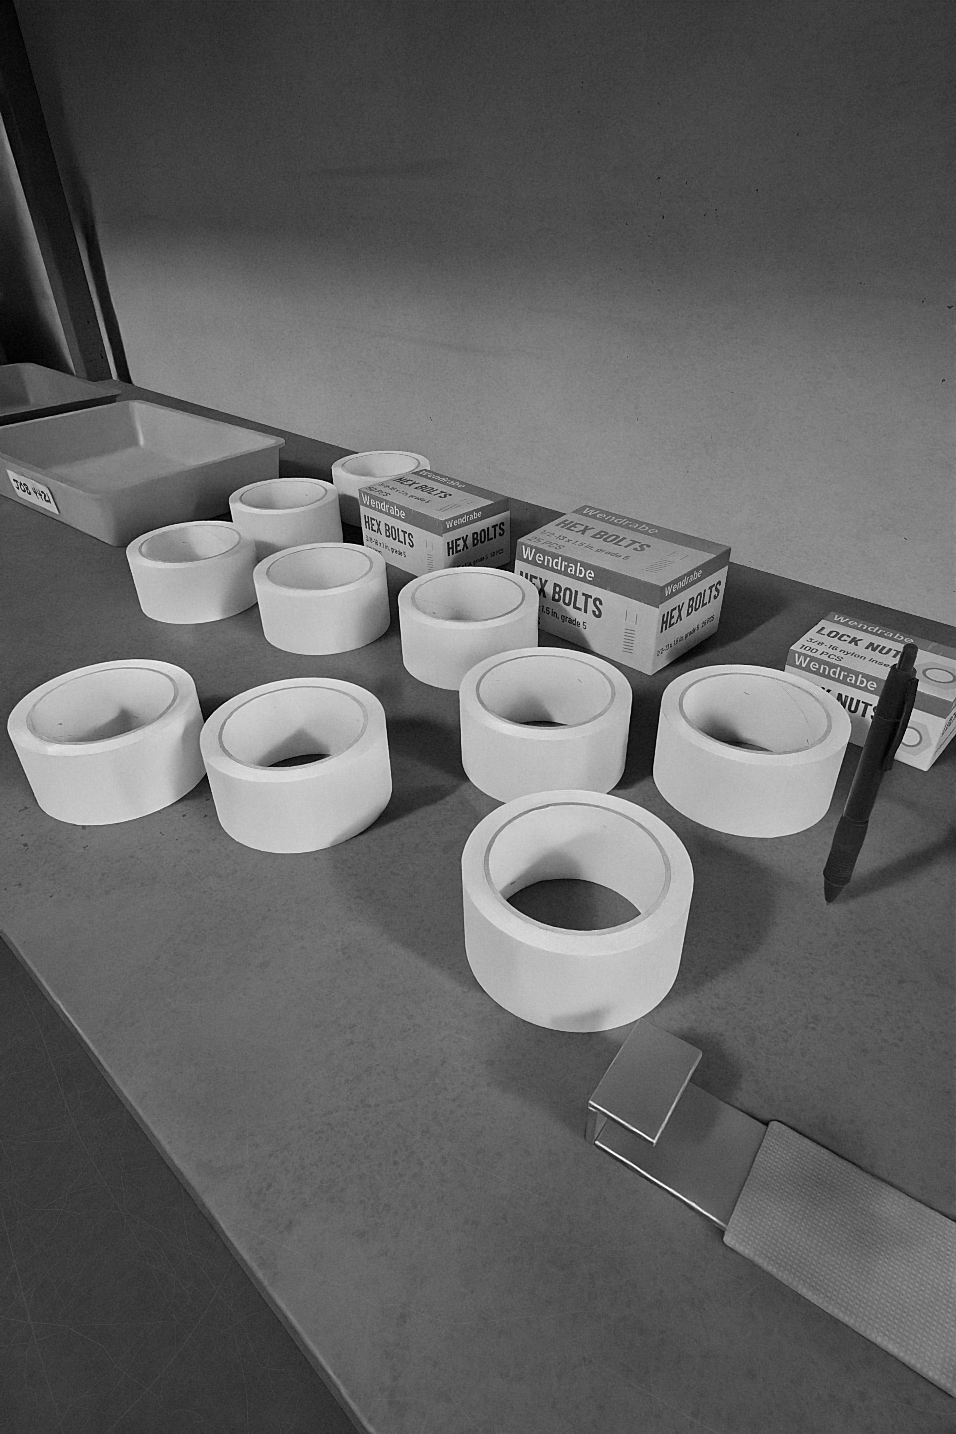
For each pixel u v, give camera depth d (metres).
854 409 0.646
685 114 0.643
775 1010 0.349
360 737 0.437
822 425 0.668
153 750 0.447
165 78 1.053
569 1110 0.313
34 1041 0.592
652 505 0.812
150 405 1.015
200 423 0.956
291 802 0.414
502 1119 0.311
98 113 1.187
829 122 0.580
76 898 0.410
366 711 0.457
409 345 0.951
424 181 0.840
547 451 0.875
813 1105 0.314
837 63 0.564
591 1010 0.333
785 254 0.634
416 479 0.754
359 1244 0.276
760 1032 0.340
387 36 0.800
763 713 0.492
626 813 0.382
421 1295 0.264
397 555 0.732
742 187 0.636
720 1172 0.290
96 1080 0.565
